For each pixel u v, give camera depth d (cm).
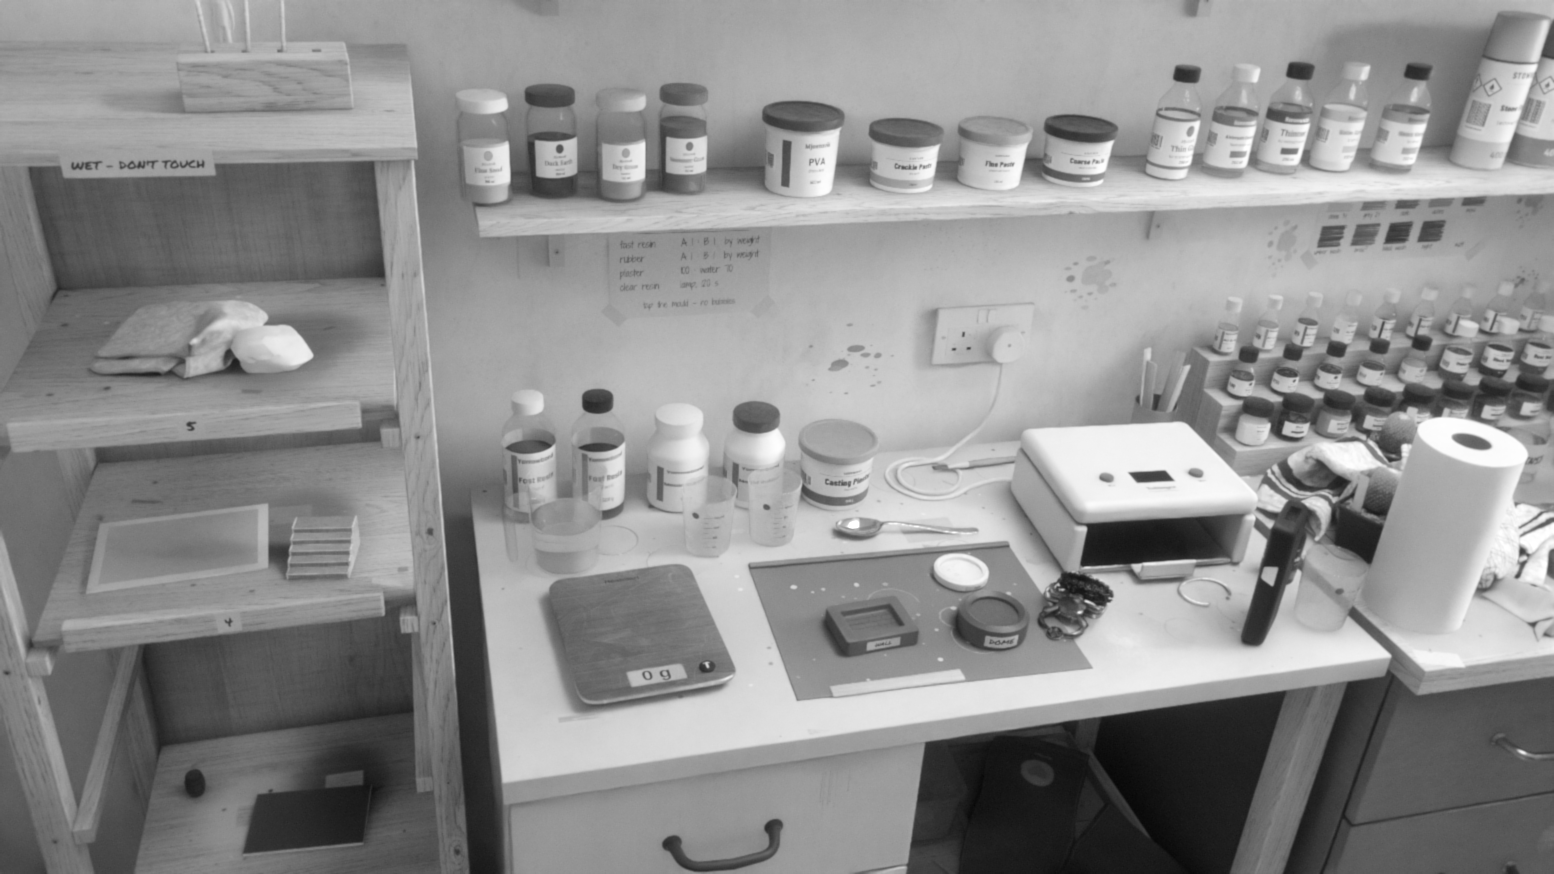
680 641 139.7
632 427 172.6
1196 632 149.4
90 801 136.4
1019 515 169.8
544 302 160.8
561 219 138.5
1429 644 149.9
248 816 163.1
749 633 144.5
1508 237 196.2
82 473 150.2
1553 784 167.2
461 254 155.0
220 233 144.0
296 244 146.7
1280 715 160.2
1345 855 163.2
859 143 161.5
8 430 111.8
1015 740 205.8
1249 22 167.5
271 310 140.1
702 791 131.2
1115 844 193.9
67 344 130.2
